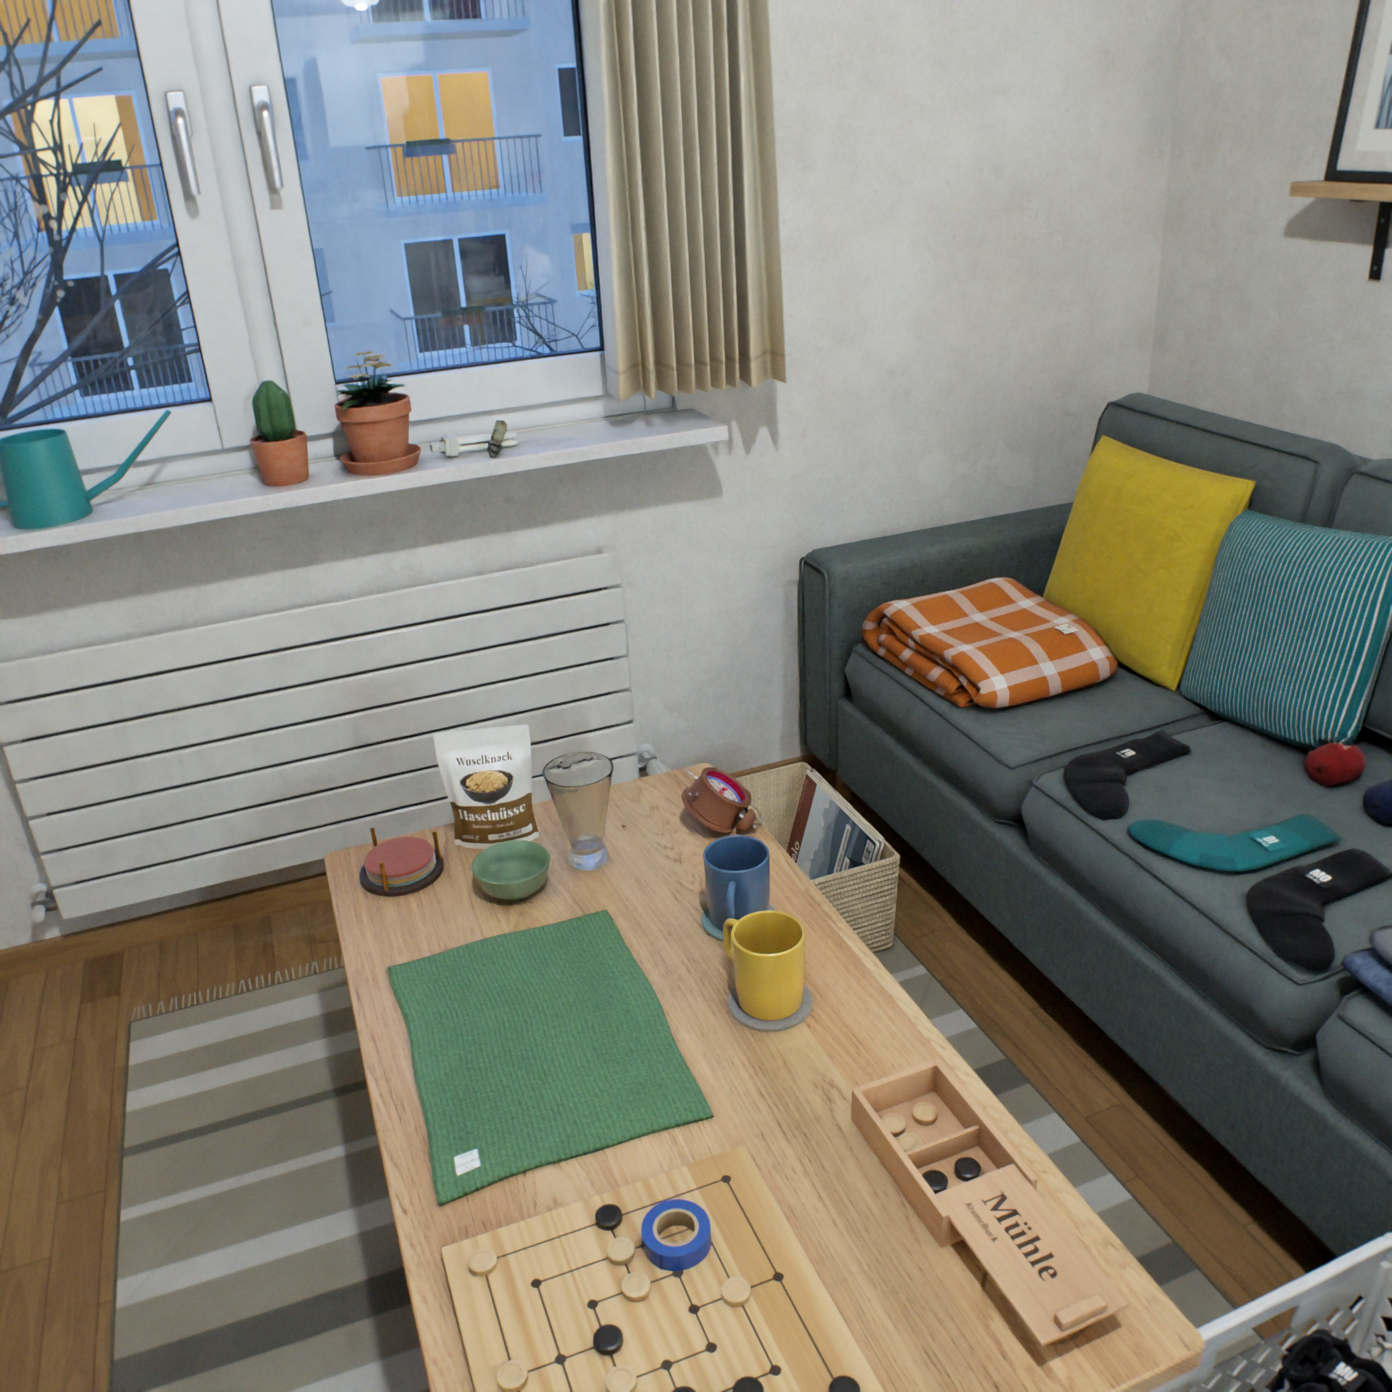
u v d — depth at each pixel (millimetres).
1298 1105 1379
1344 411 2159
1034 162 2317
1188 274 2448
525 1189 1115
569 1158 1146
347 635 2107
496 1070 1258
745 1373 920
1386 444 2089
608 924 1480
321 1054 1951
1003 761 1888
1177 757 1836
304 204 1897
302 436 1895
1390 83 1868
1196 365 2484
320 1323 1490
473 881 1592
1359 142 1936
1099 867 1673
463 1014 1343
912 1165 1064
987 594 2228
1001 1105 1177
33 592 1951
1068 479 2653
